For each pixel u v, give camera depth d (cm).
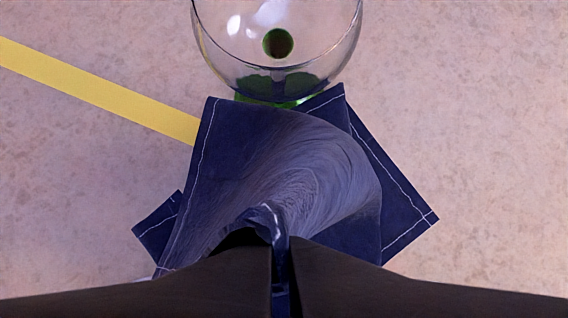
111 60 34.8
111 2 35.3
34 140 33.9
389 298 5.2
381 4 35.7
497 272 33.4
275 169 17.7
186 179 33.8
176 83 34.7
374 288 5.7
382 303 5.0
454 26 35.6
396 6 35.7
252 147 32.0
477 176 34.2
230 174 31.8
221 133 33.1
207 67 34.8
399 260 33.3
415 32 35.5
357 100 34.7
